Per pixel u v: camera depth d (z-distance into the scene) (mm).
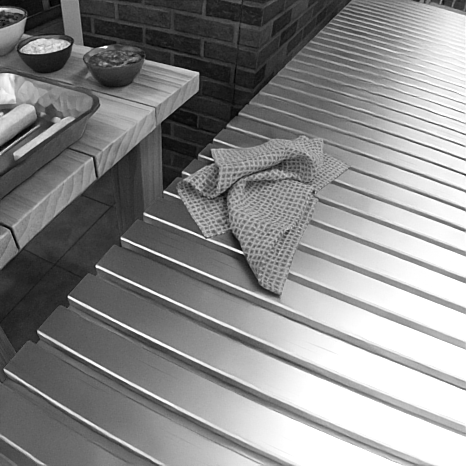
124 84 630
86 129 544
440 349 324
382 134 551
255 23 1081
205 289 351
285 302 348
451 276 389
